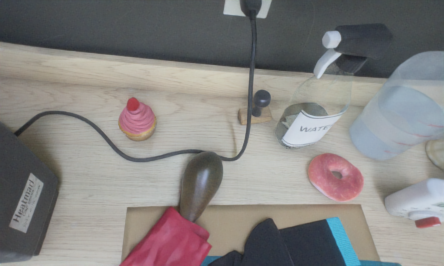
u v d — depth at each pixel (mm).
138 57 527
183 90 553
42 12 452
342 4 436
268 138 532
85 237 409
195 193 407
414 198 431
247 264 404
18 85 524
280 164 507
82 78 526
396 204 463
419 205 431
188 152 488
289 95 566
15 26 477
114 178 457
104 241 409
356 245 450
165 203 447
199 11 444
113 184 452
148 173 468
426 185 416
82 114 510
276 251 416
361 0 432
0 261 337
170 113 534
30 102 509
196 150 490
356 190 473
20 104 505
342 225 461
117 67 501
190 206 412
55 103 514
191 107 547
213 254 418
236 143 518
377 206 489
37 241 364
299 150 526
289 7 438
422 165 542
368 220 474
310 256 430
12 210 308
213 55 521
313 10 443
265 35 483
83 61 489
